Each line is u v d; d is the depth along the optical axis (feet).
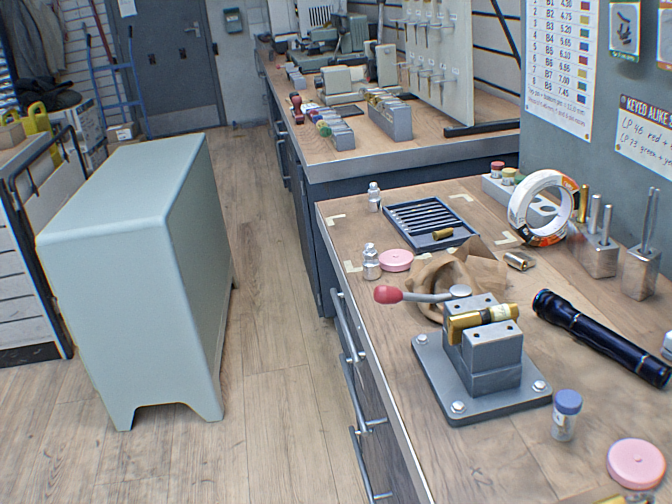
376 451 3.339
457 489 1.383
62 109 12.762
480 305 1.713
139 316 4.888
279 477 4.846
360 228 2.897
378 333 2.055
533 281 2.239
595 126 2.441
